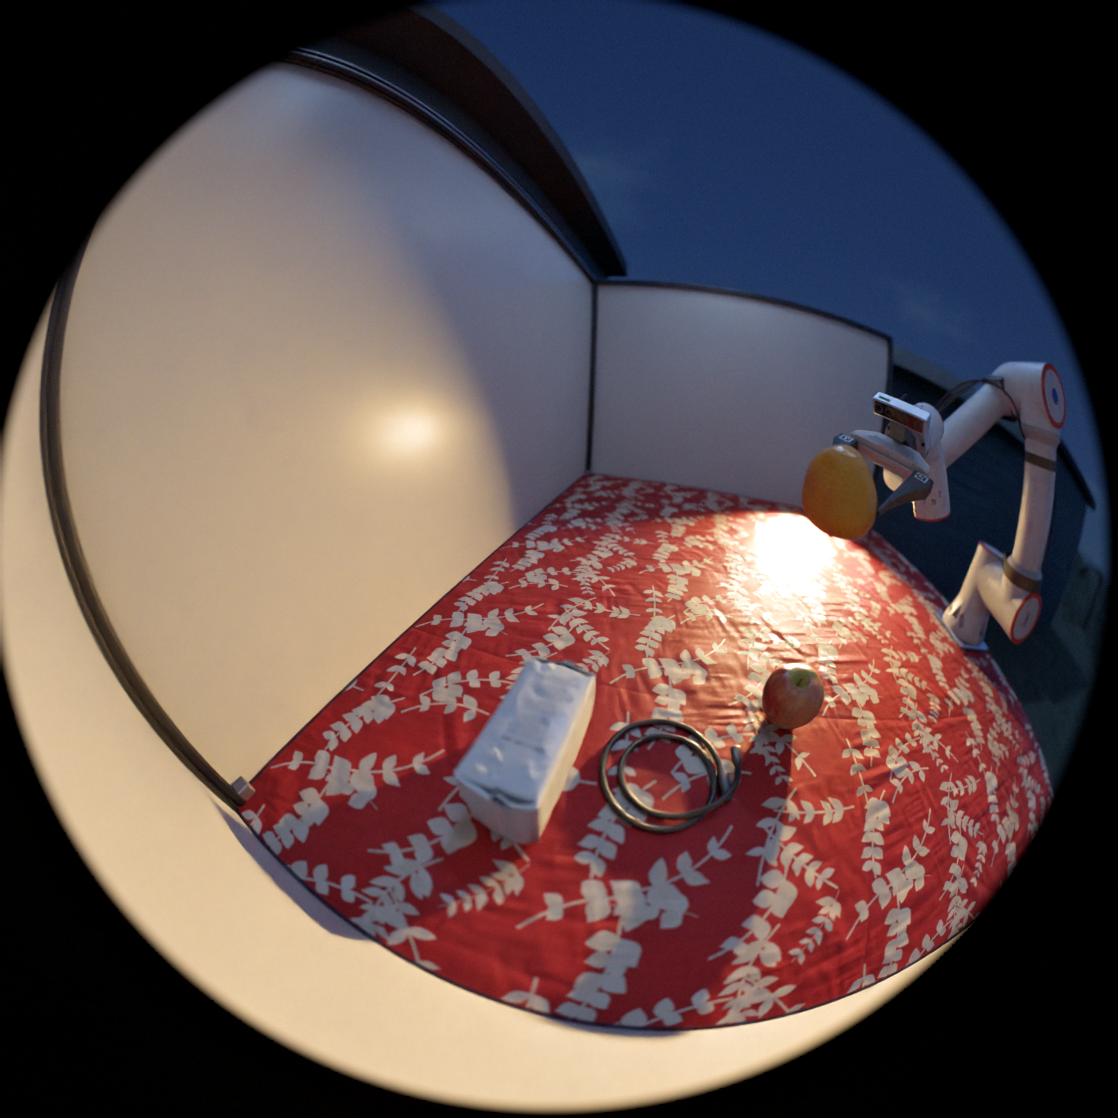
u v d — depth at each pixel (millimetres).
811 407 1015
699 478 1305
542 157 659
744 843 206
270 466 248
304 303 222
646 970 111
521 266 592
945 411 1301
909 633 437
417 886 177
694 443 1256
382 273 296
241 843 116
